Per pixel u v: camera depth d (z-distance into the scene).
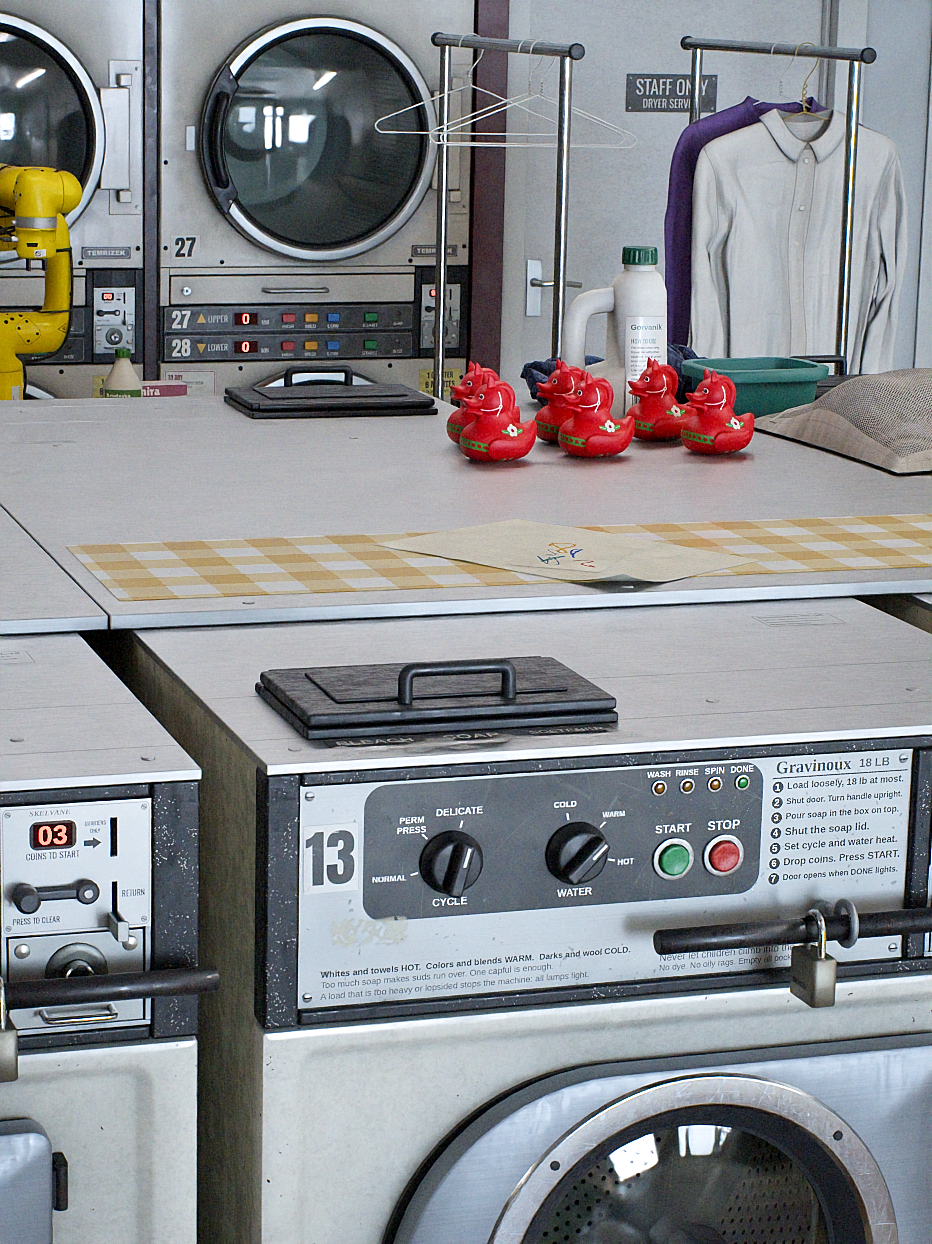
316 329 7.731
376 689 2.223
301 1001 2.146
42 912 2.064
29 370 7.523
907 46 8.098
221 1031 2.276
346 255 7.667
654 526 2.951
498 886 2.175
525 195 7.838
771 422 3.577
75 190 5.552
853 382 3.467
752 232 6.091
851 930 2.207
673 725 2.227
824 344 6.219
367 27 7.560
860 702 2.311
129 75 7.410
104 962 2.086
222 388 7.687
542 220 7.963
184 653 2.424
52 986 2.034
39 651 2.419
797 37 8.078
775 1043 2.285
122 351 6.063
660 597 2.647
